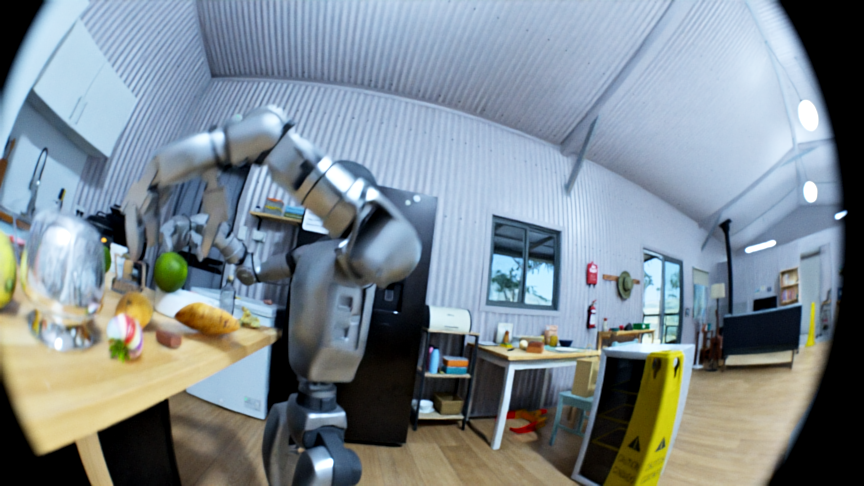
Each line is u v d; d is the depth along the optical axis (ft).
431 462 4.566
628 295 9.592
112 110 3.111
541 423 6.516
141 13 2.987
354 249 0.958
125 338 0.446
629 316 9.651
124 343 0.429
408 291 5.823
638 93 7.085
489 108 9.455
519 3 5.663
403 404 5.274
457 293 8.325
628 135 8.974
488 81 8.412
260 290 7.161
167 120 6.299
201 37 6.256
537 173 9.933
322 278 1.619
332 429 1.571
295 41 7.238
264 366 5.207
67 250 0.283
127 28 2.805
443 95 9.206
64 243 0.274
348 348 1.642
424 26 6.810
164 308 1.141
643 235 10.866
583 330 8.998
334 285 1.641
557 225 9.573
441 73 8.326
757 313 5.315
